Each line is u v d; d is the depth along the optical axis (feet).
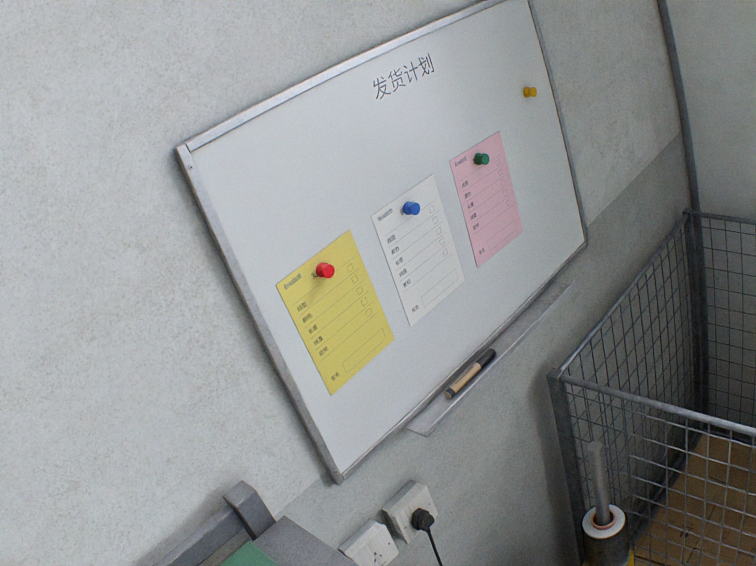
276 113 2.897
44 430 2.443
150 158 2.581
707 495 6.085
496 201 4.009
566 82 4.407
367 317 3.467
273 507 3.315
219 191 2.782
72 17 2.222
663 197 5.745
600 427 5.607
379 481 3.809
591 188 4.821
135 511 2.780
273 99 2.858
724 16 4.844
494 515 4.709
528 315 4.318
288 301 3.120
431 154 3.580
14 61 2.108
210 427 2.991
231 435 3.076
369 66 3.194
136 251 2.615
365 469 3.714
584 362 5.174
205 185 2.732
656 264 5.837
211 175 2.743
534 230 4.330
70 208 2.389
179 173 2.683
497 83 3.852
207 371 2.936
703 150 5.816
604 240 5.072
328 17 3.023
